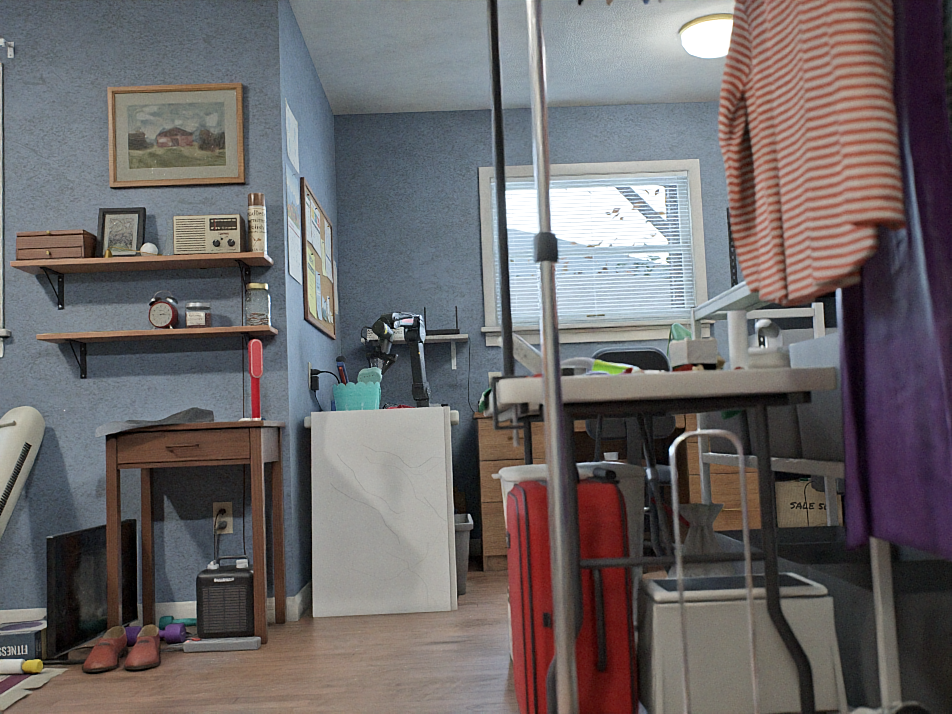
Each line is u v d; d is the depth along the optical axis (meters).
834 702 1.824
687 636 1.830
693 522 2.402
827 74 1.343
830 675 1.828
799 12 1.449
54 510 3.546
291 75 3.964
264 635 3.132
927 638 1.728
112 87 3.645
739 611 1.835
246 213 3.646
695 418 4.622
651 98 5.340
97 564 3.191
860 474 1.592
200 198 3.648
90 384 3.585
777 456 2.291
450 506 3.671
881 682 1.704
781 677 1.826
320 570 3.610
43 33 3.689
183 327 3.608
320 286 4.491
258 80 3.688
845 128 1.223
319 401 4.385
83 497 3.552
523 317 5.360
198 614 3.182
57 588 2.926
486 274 5.313
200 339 3.605
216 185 3.653
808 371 1.738
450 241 5.341
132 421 3.310
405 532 3.643
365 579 3.604
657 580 1.996
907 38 1.340
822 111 1.352
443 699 2.388
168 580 3.533
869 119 1.202
